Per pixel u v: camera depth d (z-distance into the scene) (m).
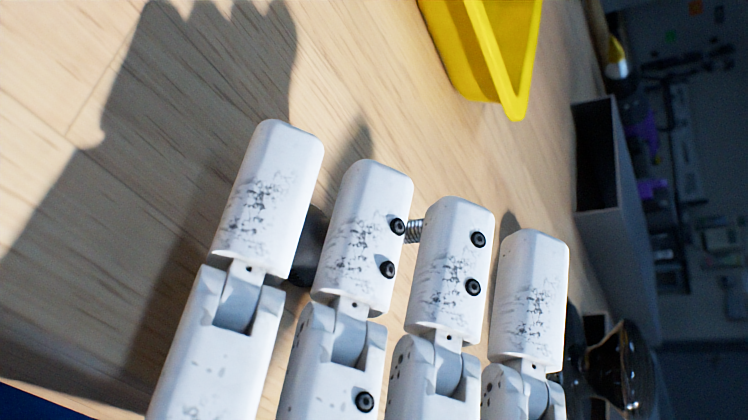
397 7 0.233
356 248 0.104
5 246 0.089
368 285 0.103
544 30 0.510
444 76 0.271
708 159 5.352
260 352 0.089
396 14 0.232
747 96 5.523
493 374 0.113
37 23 0.098
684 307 4.712
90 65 0.106
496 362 0.121
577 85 0.642
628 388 0.265
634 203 0.611
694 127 5.617
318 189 0.167
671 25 2.919
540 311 0.116
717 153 5.342
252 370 0.087
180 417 0.080
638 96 0.792
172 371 0.083
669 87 3.423
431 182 0.241
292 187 0.103
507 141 0.354
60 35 0.102
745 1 6.184
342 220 0.107
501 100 0.254
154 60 0.120
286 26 0.163
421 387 0.099
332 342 0.095
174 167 0.121
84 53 0.106
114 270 0.106
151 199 0.115
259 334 0.090
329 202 0.171
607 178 0.663
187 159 0.125
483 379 0.115
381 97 0.210
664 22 2.913
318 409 0.089
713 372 4.481
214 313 0.089
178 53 0.126
